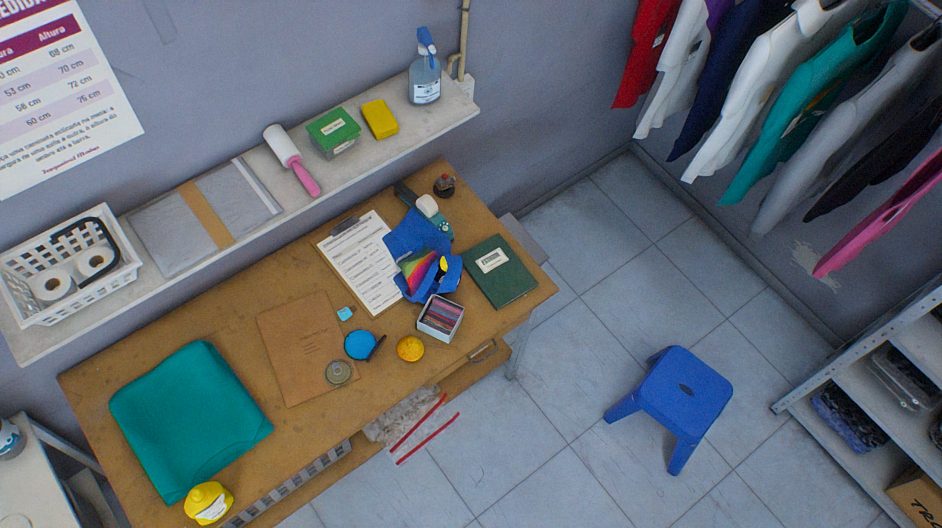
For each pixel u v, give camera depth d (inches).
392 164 89.25
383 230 88.58
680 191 132.16
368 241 87.71
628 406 105.57
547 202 131.22
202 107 62.71
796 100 74.97
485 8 77.61
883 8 73.07
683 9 79.86
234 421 75.66
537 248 112.80
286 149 68.45
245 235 65.96
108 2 50.10
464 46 78.92
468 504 104.96
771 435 112.75
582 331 119.31
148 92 57.91
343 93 73.25
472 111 74.61
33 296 61.49
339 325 82.54
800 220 112.25
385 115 72.18
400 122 73.34
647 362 117.37
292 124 71.85
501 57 86.78
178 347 80.10
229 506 71.98
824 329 120.05
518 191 120.55
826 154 74.36
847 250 82.45
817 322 120.55
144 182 65.00
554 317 120.22
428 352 81.63
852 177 74.04
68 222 61.49
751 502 107.60
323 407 77.86
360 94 74.78
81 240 63.05
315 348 80.84
